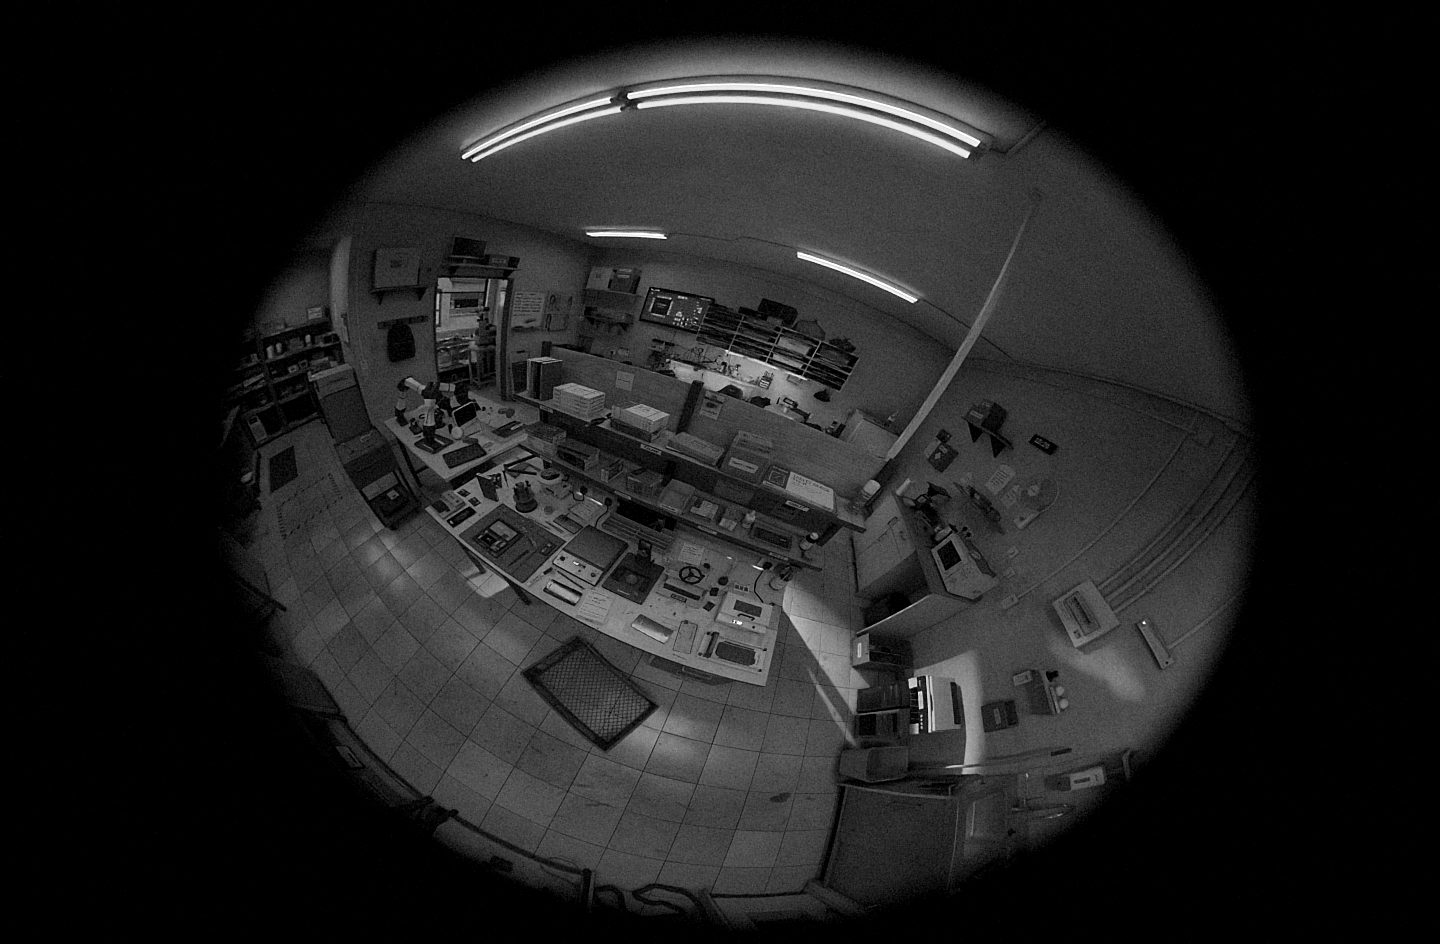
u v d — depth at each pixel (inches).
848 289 91.37
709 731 38.58
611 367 33.17
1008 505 57.77
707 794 24.12
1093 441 32.43
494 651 35.98
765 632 38.78
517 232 55.59
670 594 39.33
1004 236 16.06
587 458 37.79
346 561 24.34
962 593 52.71
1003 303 36.38
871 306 102.93
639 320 131.88
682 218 55.38
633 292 120.23
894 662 61.48
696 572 45.39
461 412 48.04
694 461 32.42
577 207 44.70
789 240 58.68
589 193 35.33
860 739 40.58
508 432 56.35
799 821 18.80
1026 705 20.68
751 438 30.85
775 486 31.77
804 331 108.52
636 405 32.94
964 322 62.82
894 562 76.67
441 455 40.77
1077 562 29.53
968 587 50.99
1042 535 42.32
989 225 15.81
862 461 33.29
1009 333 48.49
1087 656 16.17
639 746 31.23
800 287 106.39
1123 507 21.73
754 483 32.61
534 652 40.71
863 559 95.95
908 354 113.01
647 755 29.84
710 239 74.23
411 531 44.88
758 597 44.73
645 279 116.50
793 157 17.62
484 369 138.01
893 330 107.89
